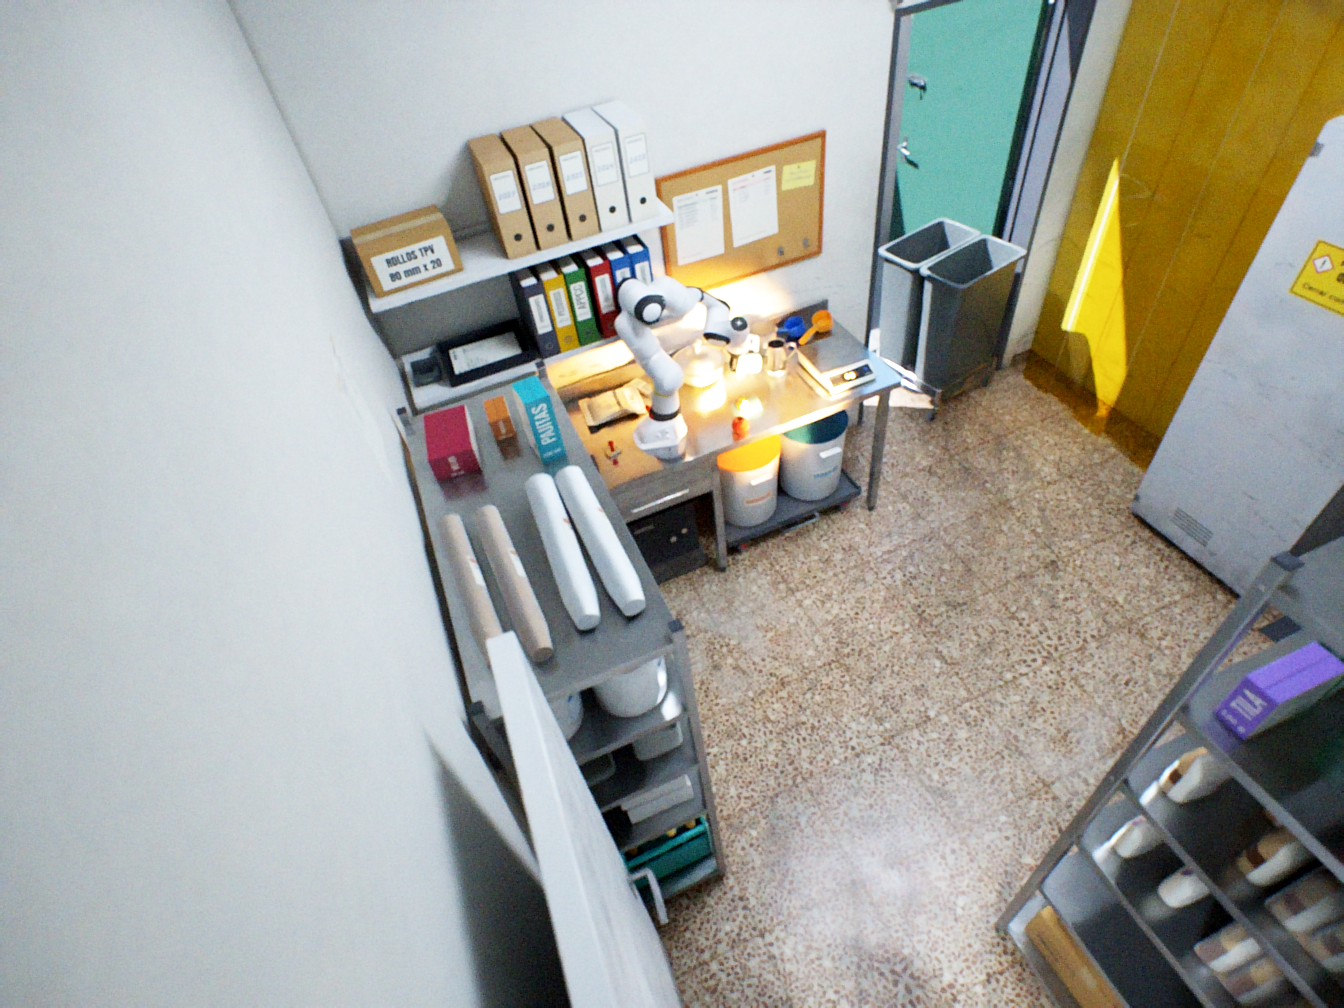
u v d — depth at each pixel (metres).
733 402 3.200
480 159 2.342
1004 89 3.595
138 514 0.517
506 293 2.917
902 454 4.056
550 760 0.979
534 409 1.839
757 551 3.701
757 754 2.972
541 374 2.226
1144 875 1.720
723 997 2.414
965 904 2.519
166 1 1.268
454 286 2.501
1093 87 3.379
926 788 2.801
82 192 0.632
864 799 2.800
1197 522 3.218
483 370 2.766
